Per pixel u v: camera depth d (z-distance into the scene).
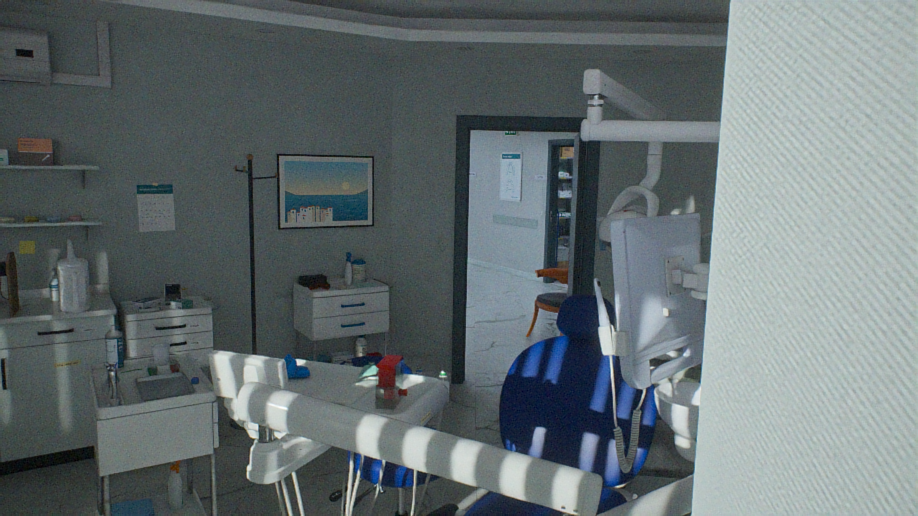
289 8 4.203
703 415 0.097
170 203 4.313
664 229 1.923
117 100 4.084
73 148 3.997
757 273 0.084
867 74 0.068
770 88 0.082
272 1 4.144
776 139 0.081
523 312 7.923
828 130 0.073
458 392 5.121
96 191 4.089
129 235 4.216
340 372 2.054
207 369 4.577
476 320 7.470
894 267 0.065
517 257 10.498
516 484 1.441
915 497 0.063
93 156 4.056
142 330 3.914
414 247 5.182
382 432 1.505
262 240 4.656
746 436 0.087
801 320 0.077
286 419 1.551
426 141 5.065
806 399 0.076
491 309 8.048
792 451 0.079
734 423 0.089
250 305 4.672
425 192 5.120
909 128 0.063
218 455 3.958
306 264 4.845
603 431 2.671
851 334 0.070
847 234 0.070
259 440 1.602
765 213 0.083
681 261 1.938
